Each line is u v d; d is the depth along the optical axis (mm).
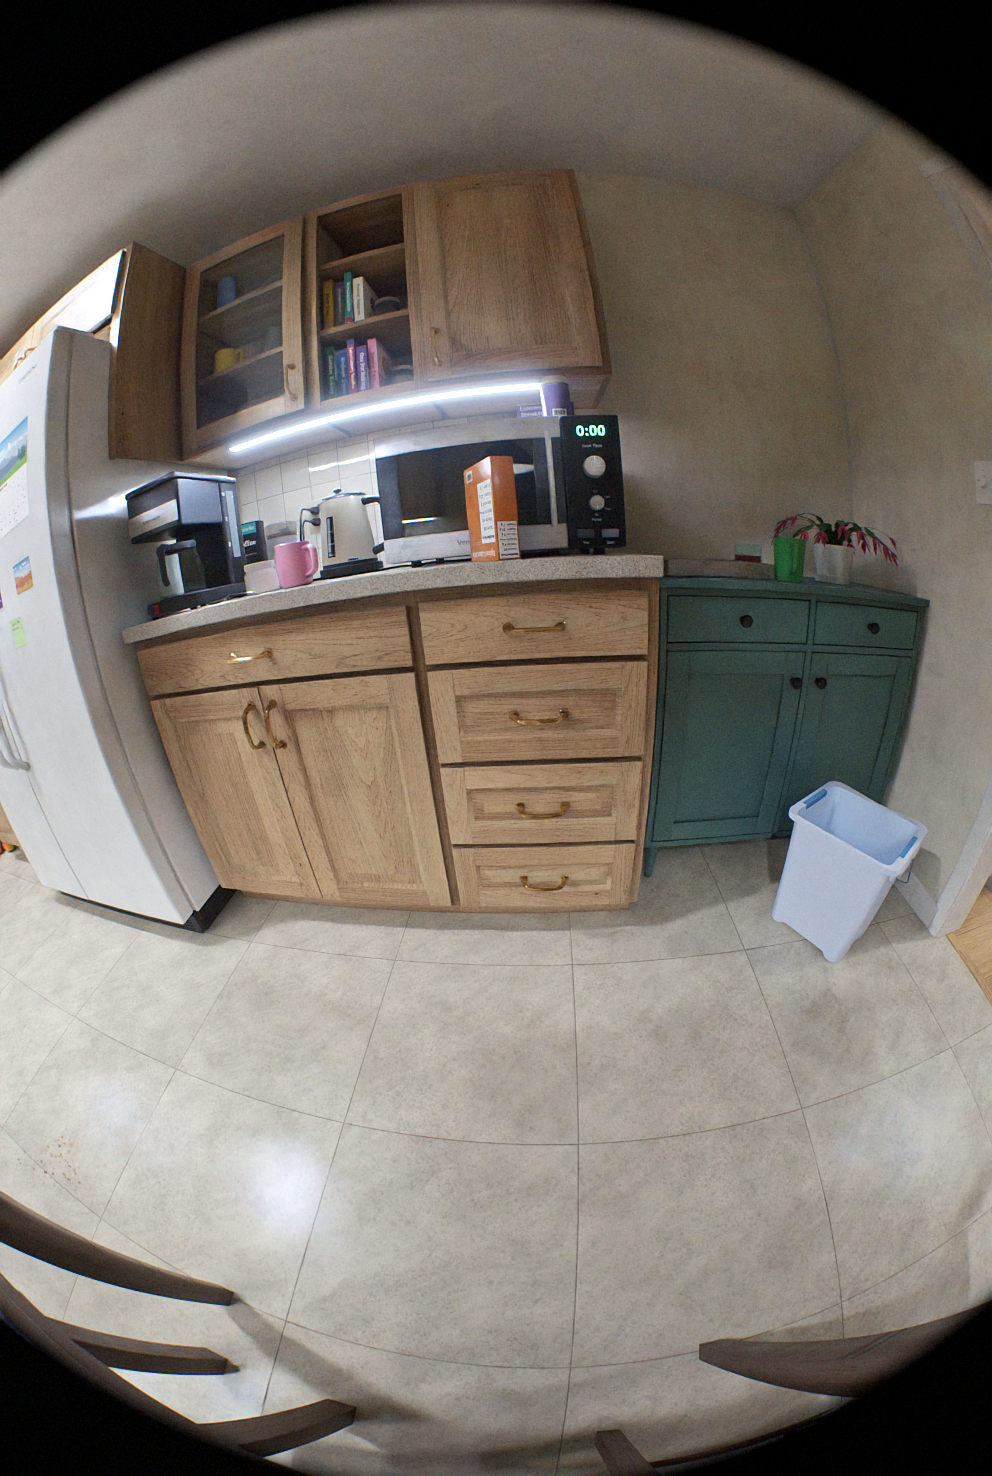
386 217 709
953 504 639
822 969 848
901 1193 284
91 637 790
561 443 808
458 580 759
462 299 752
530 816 912
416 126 415
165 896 1009
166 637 889
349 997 972
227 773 1004
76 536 692
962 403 458
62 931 1082
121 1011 844
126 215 373
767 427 1041
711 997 867
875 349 670
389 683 868
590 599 765
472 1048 836
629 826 950
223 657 876
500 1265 404
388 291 926
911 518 825
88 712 790
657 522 1232
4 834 1360
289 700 904
